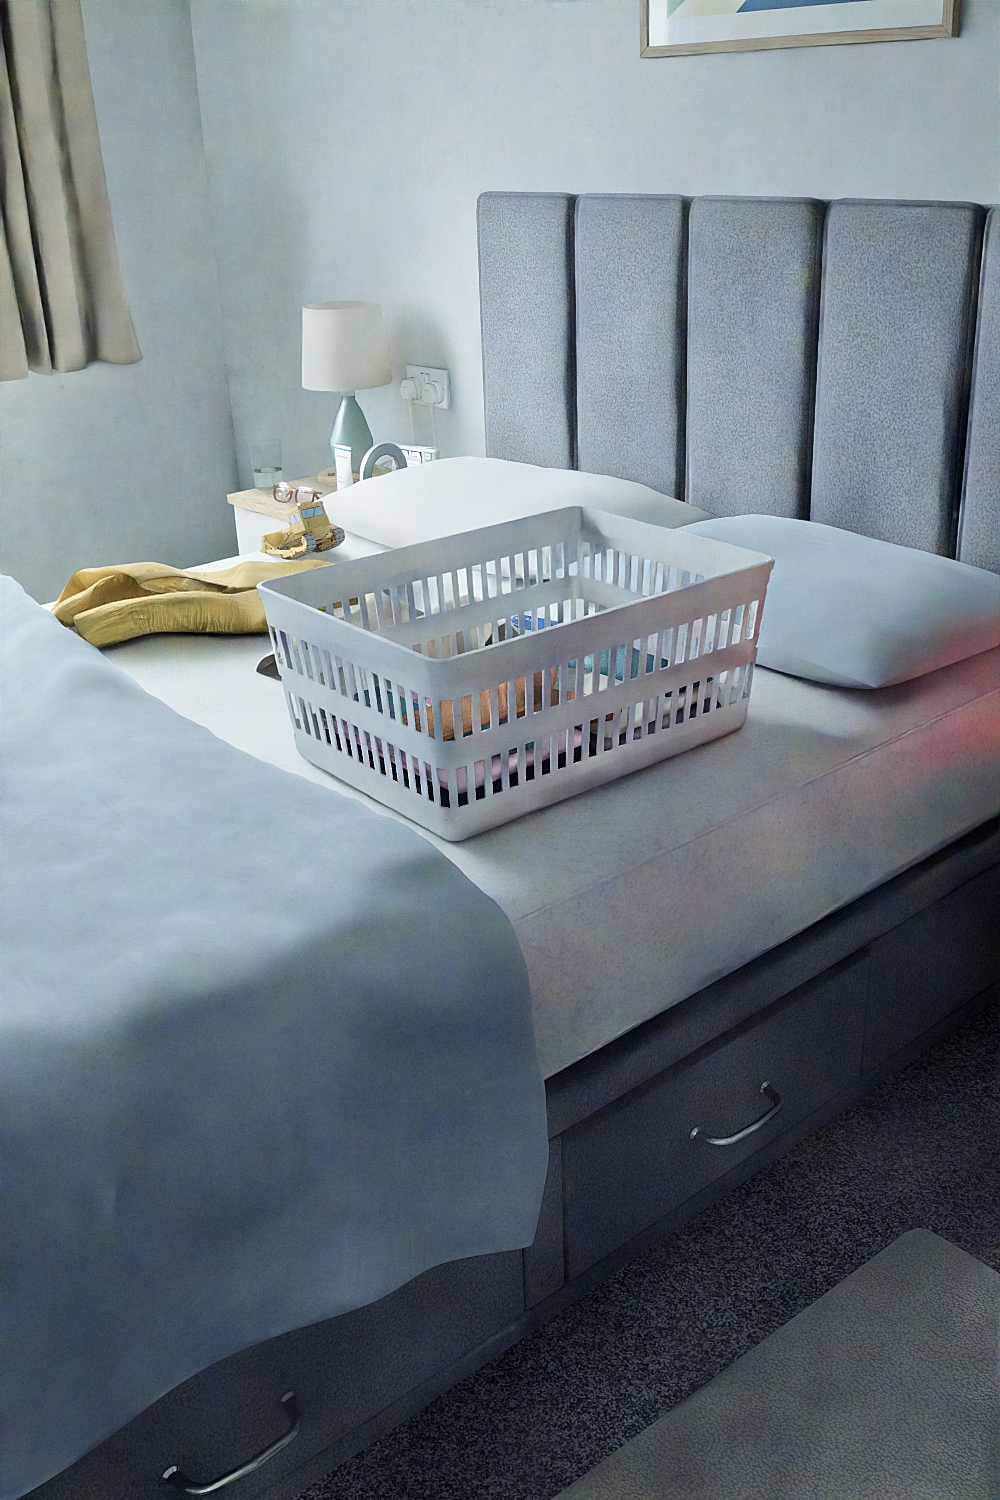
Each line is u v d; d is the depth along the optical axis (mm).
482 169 2837
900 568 1960
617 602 1897
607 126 2555
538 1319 1588
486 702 1645
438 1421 1547
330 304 3171
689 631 1612
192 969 1154
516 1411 1555
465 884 1296
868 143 2165
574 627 1486
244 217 3543
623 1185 1619
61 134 3283
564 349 2685
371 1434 1452
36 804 1458
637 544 1845
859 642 1790
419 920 1248
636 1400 1563
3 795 1488
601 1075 1534
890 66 2098
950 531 2171
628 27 2451
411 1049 1194
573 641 1497
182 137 3548
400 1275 1195
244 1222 1094
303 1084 1126
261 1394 1325
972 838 1976
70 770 1538
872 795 1731
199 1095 1088
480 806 1503
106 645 2105
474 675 1425
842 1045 1861
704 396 2446
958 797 1876
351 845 1330
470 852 1492
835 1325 1640
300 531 2460
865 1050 1910
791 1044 1774
